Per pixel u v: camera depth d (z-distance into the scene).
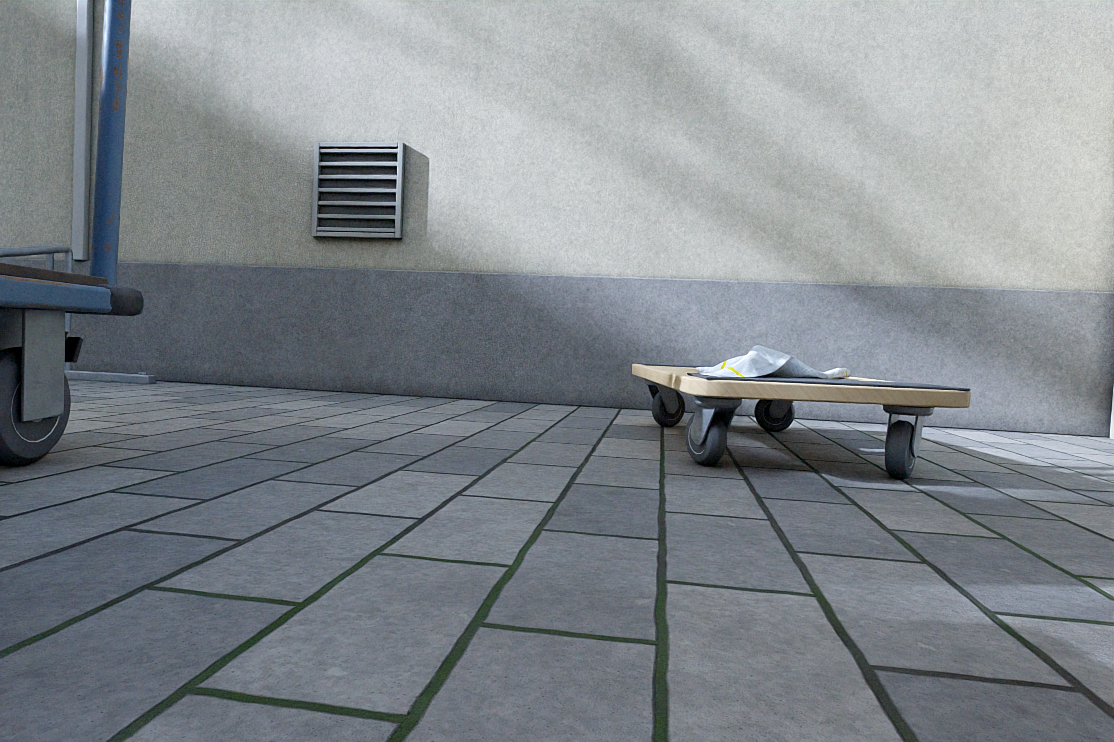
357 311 1.809
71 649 0.330
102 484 0.668
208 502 0.619
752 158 1.658
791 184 1.646
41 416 0.735
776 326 1.649
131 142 1.909
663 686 0.321
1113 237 1.544
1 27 1.962
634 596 0.435
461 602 0.412
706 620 0.402
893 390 0.838
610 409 1.679
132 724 0.271
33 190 1.961
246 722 0.276
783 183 1.649
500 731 0.278
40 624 0.356
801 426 1.488
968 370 1.587
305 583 0.431
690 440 0.952
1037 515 0.719
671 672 0.335
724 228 1.672
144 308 1.904
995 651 0.376
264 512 0.594
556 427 1.277
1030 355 1.566
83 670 0.311
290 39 1.829
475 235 1.767
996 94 1.572
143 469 0.746
